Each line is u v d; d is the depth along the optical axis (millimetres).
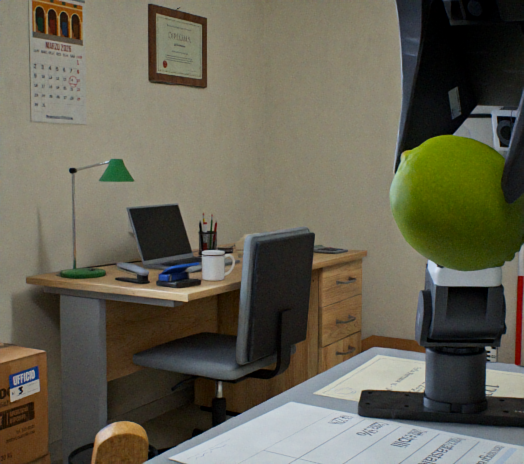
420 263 4015
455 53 448
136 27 3462
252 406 3614
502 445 771
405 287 4063
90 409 2832
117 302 3081
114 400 3444
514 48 426
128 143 3450
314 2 4209
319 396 929
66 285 2795
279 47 4329
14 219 2929
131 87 3451
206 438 789
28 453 2311
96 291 2729
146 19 3517
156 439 3392
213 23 3954
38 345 3056
